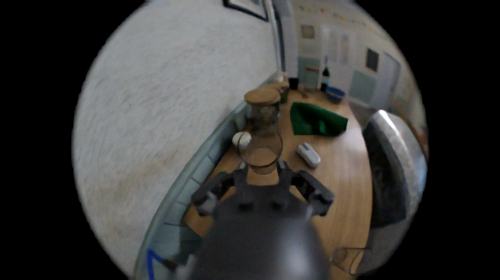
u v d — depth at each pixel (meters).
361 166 0.244
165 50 0.114
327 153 0.314
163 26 0.067
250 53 0.381
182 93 0.204
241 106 0.424
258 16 0.275
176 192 0.229
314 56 1.785
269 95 0.295
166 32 0.085
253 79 0.477
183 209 0.268
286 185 0.089
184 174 0.252
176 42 0.123
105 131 0.061
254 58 0.423
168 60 0.134
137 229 0.111
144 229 0.133
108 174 0.069
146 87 0.120
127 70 0.065
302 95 0.576
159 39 0.084
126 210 0.098
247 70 0.408
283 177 0.101
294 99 0.575
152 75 0.120
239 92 0.410
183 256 0.250
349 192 0.211
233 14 0.187
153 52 0.093
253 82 0.486
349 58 1.237
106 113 0.055
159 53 0.107
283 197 0.072
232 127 0.424
